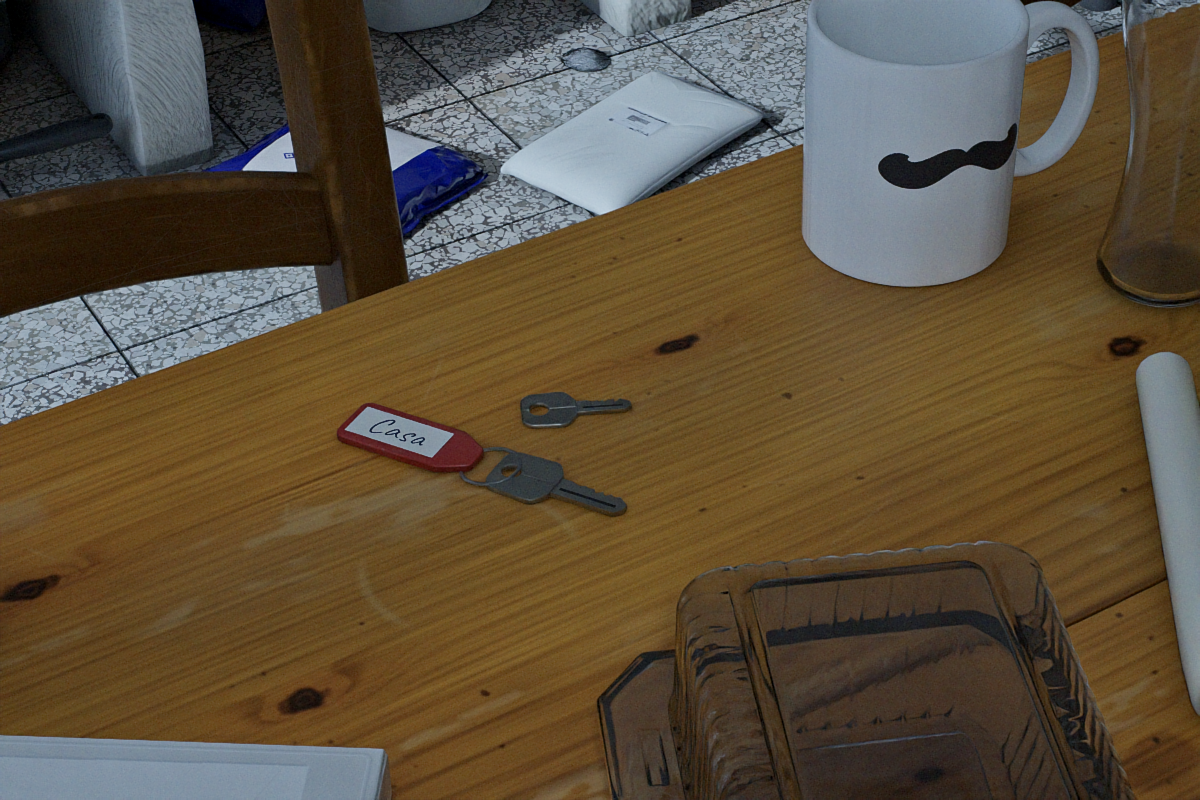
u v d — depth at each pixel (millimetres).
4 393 2164
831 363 852
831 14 887
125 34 2364
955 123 847
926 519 780
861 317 875
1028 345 858
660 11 2693
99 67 2485
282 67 1106
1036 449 809
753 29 2697
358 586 760
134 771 669
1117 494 788
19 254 1068
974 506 785
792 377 846
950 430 818
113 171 2477
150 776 667
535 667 727
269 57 2671
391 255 1142
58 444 824
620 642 736
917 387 839
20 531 786
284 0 1075
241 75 2638
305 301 2273
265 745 676
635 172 2389
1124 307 876
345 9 1078
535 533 779
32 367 2196
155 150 2449
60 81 2636
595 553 770
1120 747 694
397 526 784
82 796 661
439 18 2708
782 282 895
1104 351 854
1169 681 716
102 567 770
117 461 815
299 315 2254
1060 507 783
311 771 667
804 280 895
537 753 698
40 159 2501
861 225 879
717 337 867
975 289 888
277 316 2254
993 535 773
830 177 878
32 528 787
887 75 837
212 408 839
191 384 851
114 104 2482
